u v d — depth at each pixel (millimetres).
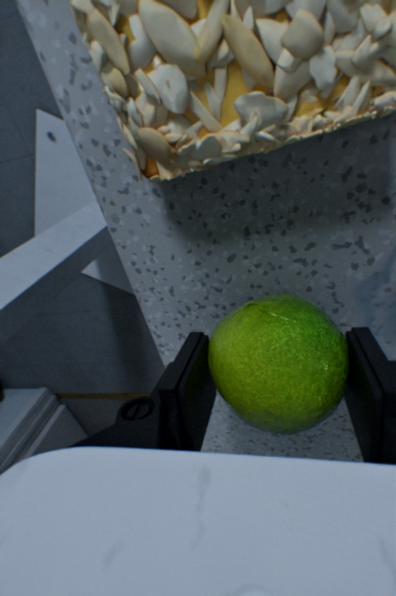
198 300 138
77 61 95
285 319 98
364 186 100
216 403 176
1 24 804
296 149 98
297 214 109
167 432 87
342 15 68
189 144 86
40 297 715
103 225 935
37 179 1012
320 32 69
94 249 923
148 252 128
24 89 881
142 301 144
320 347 94
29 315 699
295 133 82
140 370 1481
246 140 84
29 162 999
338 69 74
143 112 88
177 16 73
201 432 108
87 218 932
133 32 78
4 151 993
